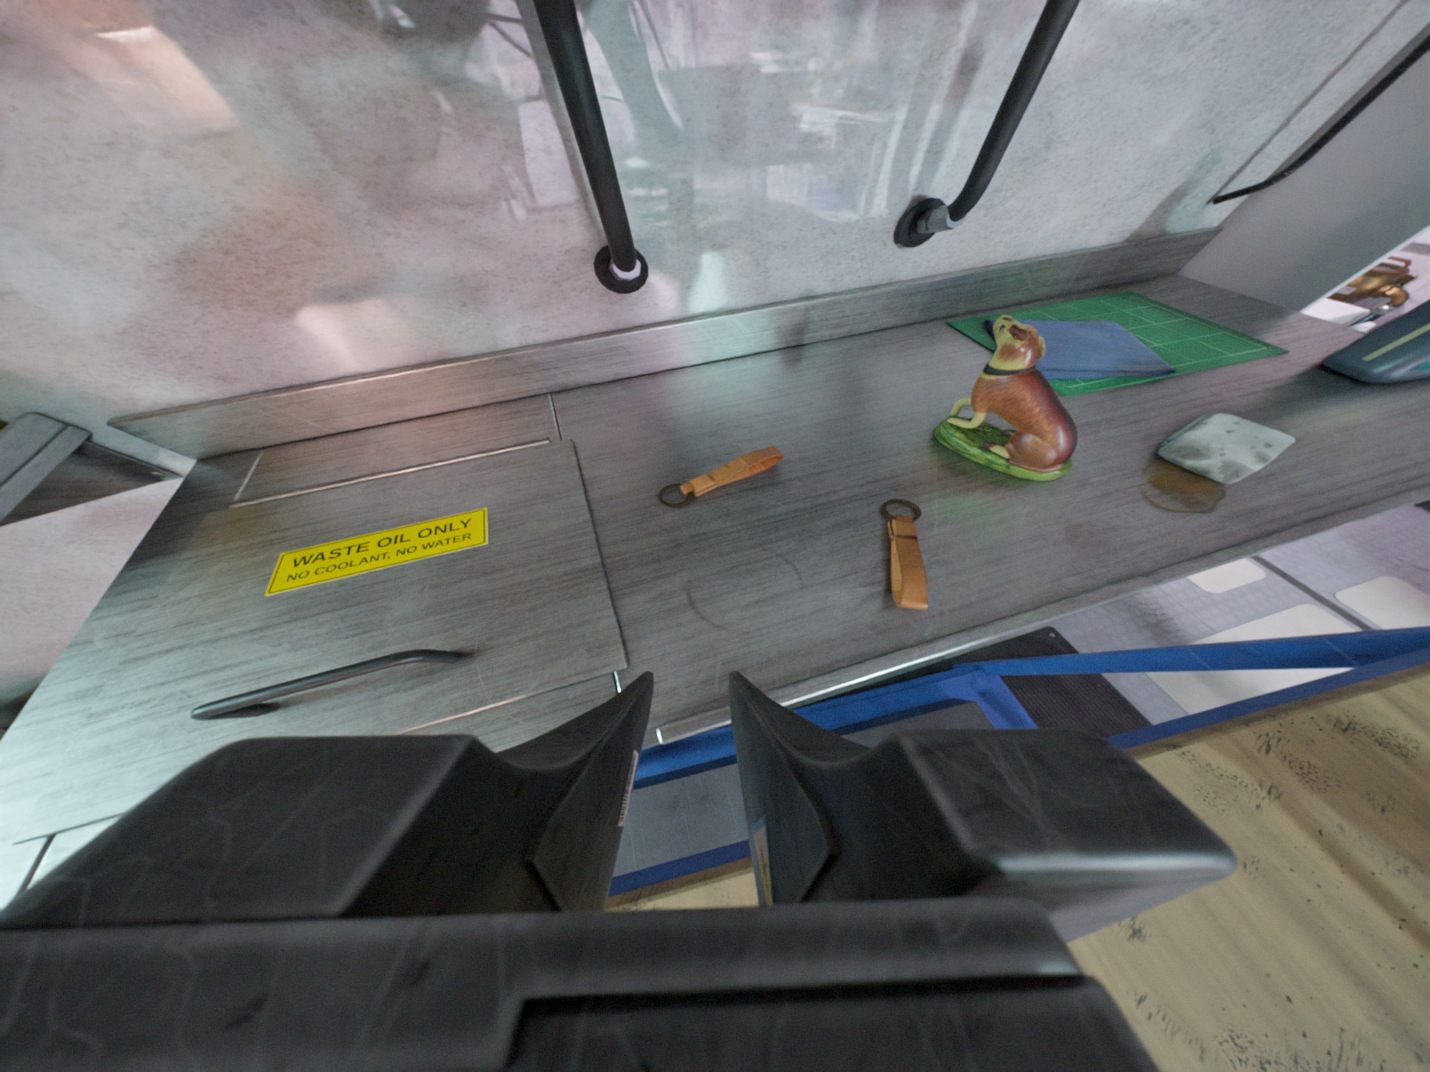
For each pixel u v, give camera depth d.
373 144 0.256
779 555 0.303
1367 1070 0.137
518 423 0.429
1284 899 0.164
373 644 0.266
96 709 0.248
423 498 0.353
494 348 0.407
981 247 0.462
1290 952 0.155
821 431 0.395
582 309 0.395
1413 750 0.194
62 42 0.196
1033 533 0.304
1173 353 0.449
